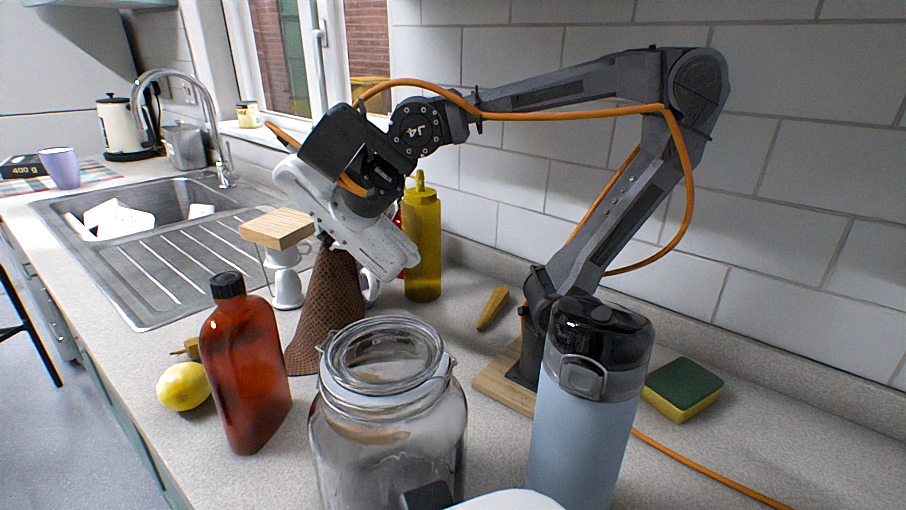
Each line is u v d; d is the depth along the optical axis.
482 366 0.648
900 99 0.449
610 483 0.364
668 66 0.402
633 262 0.697
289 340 0.695
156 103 1.849
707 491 0.472
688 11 0.540
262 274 0.898
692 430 0.547
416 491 0.290
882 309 0.514
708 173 0.585
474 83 0.779
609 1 0.594
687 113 0.420
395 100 0.931
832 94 0.481
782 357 0.592
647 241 0.670
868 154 0.478
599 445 0.334
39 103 1.614
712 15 0.526
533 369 0.578
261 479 0.474
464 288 0.854
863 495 0.471
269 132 1.429
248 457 0.499
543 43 0.673
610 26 0.603
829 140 0.495
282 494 0.459
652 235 0.662
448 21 0.771
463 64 0.781
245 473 0.481
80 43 1.649
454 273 0.909
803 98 0.497
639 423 0.555
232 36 1.527
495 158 0.804
